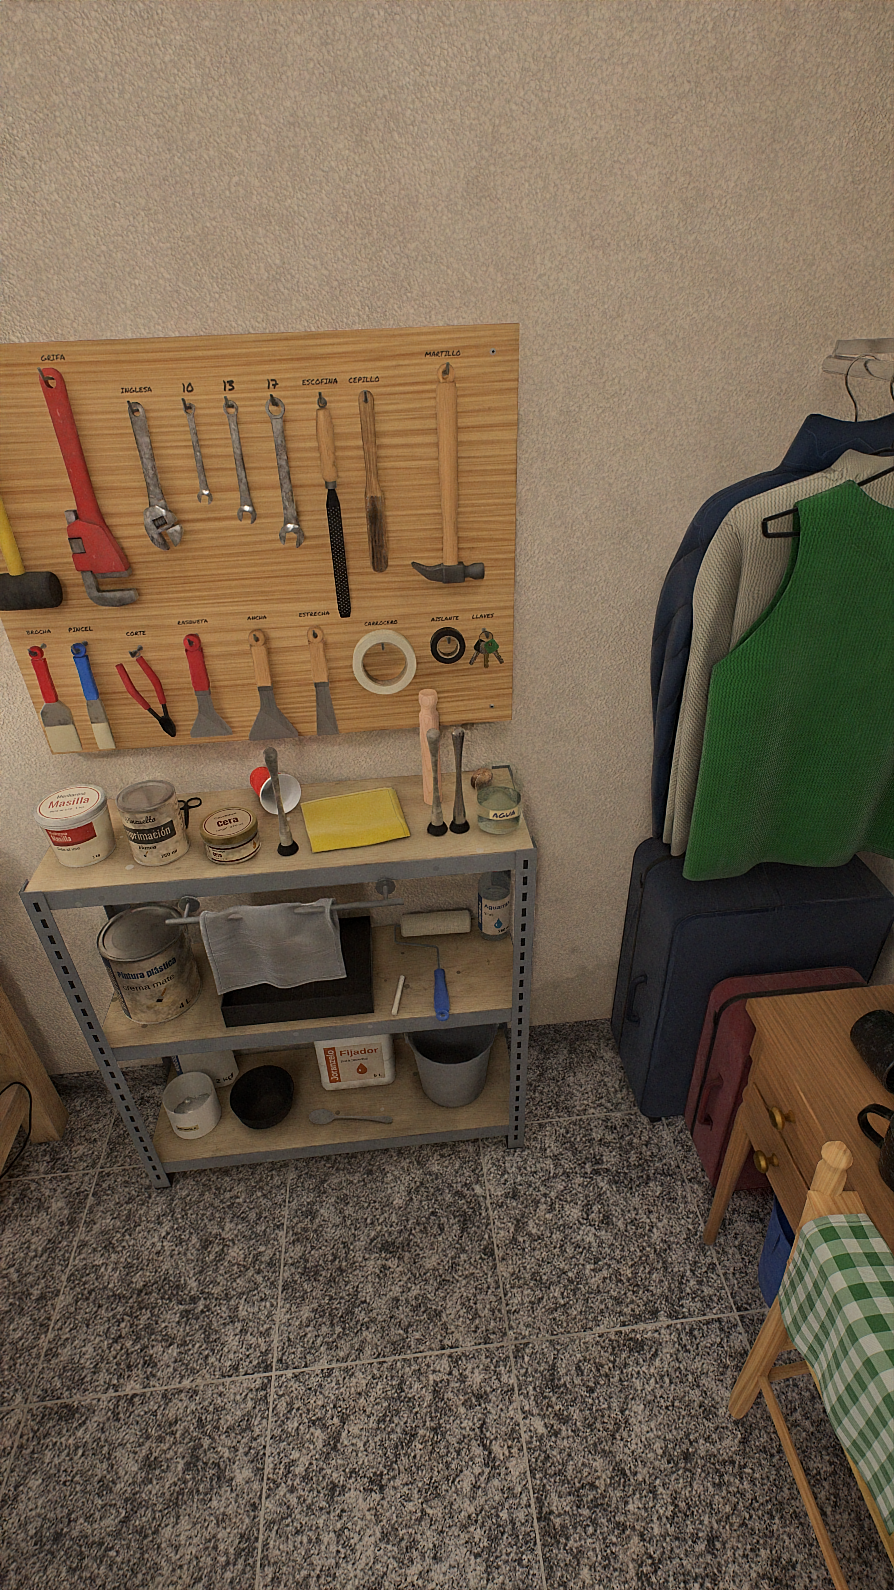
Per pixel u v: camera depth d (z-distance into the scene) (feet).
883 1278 2.754
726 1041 4.921
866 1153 3.310
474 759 5.047
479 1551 4.031
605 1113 6.166
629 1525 4.098
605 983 6.423
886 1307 2.669
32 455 3.703
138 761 4.805
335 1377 4.706
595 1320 4.923
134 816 4.065
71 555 3.980
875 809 4.288
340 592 4.102
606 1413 4.511
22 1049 5.635
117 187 3.255
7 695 4.475
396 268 3.511
